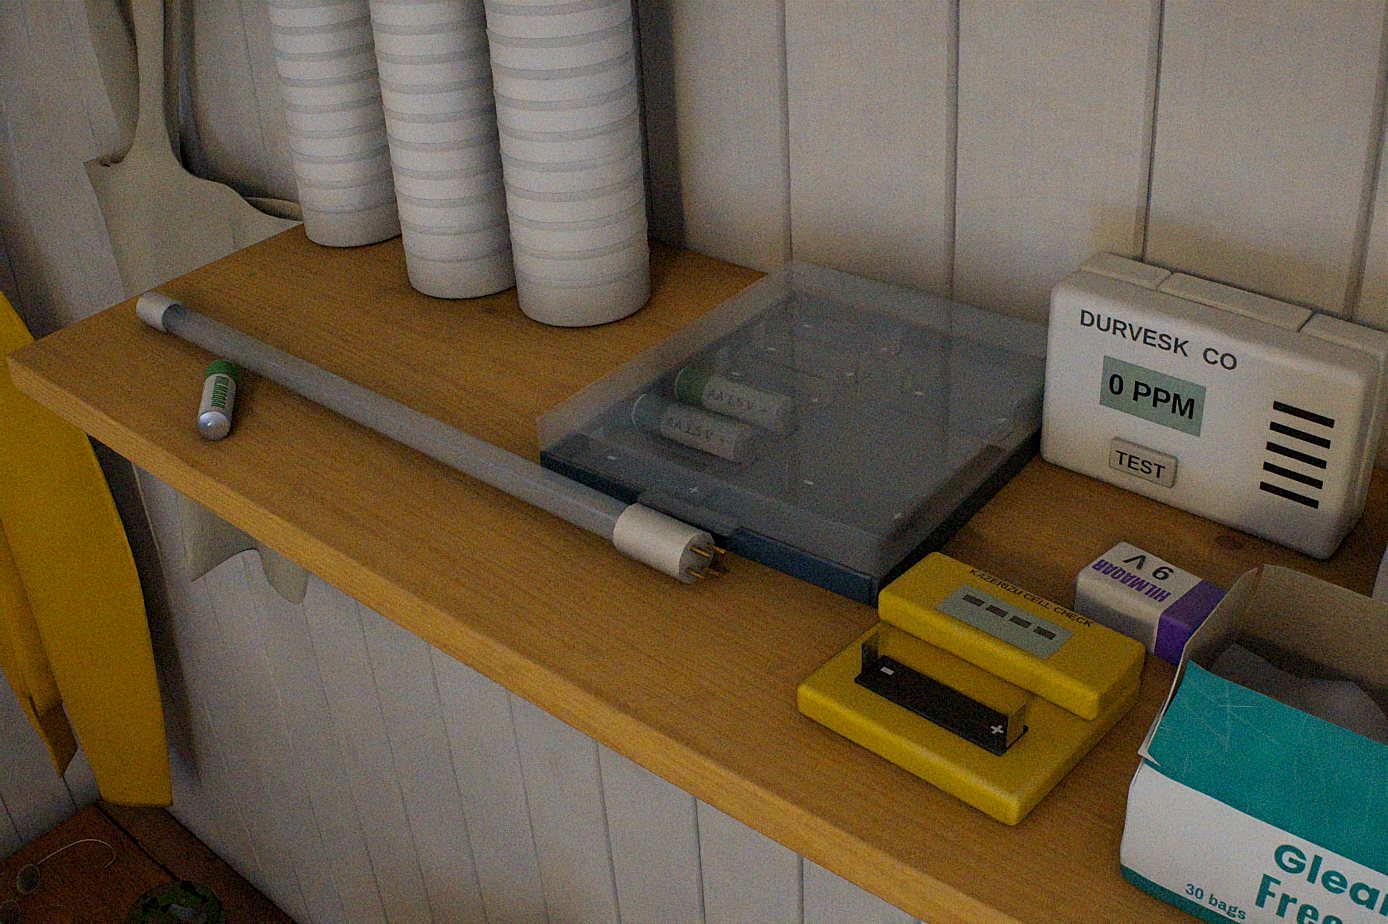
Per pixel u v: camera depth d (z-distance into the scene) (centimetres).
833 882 90.8
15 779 178.2
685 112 70.8
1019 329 63.4
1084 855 38.7
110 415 62.9
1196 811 34.8
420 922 140.7
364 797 135.4
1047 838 39.3
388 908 144.9
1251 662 38.6
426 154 66.8
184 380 65.4
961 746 41.0
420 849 132.1
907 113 62.2
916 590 45.3
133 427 61.9
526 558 52.1
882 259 66.7
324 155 74.4
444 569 51.7
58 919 168.0
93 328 71.0
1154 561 47.0
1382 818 31.4
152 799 156.6
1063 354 52.6
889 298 67.5
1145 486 52.7
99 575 140.8
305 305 71.5
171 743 169.8
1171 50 52.8
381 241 77.5
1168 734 34.7
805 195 68.1
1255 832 33.8
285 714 139.9
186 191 98.0
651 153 73.5
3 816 178.2
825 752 42.8
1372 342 47.0
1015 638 43.0
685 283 71.0
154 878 174.1
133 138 101.6
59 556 139.6
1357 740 31.4
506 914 126.0
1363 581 48.1
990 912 37.3
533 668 47.0
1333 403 46.1
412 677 117.0
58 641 144.2
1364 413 46.2
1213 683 33.5
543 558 52.0
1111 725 42.5
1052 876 38.1
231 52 95.2
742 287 70.3
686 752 43.3
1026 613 44.0
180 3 97.0
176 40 95.1
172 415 62.6
